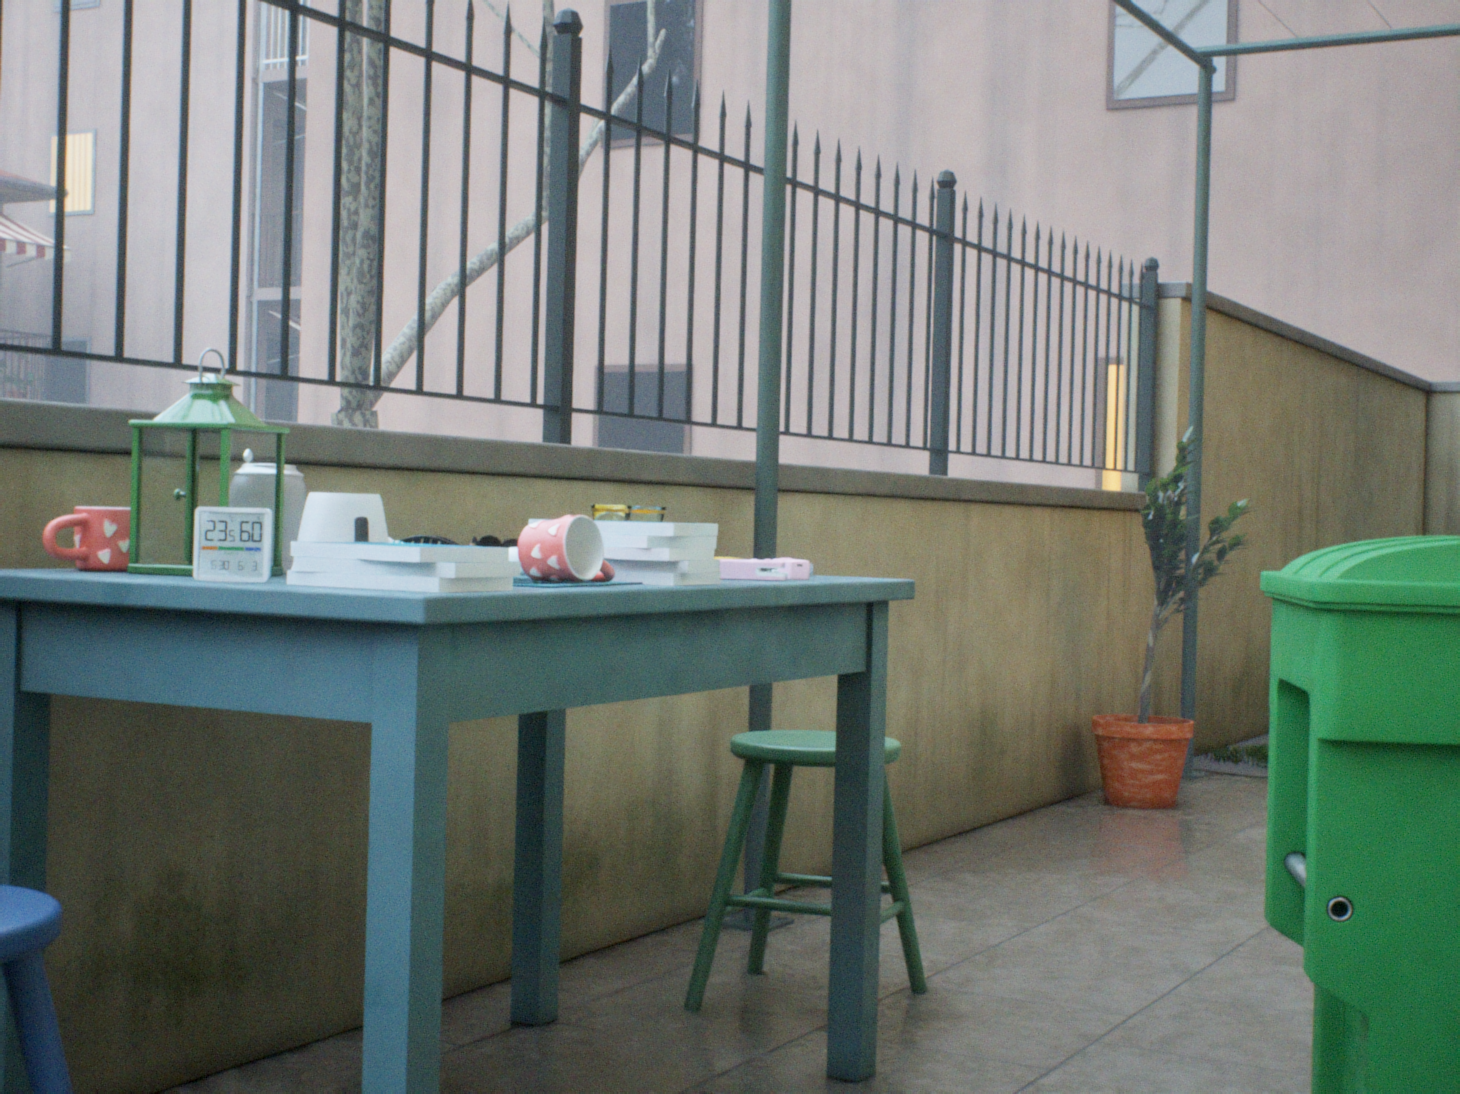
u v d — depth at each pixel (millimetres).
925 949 3903
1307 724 2862
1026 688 5793
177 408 2340
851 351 4953
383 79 3343
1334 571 2548
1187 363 7127
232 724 2925
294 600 2049
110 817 2722
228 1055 2936
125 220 2844
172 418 2327
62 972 2655
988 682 5532
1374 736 2485
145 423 2323
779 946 3894
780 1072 3004
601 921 3819
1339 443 9314
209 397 2343
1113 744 5979
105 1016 2724
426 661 2023
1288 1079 3043
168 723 2813
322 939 3112
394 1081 2019
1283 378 8352
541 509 3606
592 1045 3128
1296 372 8547
